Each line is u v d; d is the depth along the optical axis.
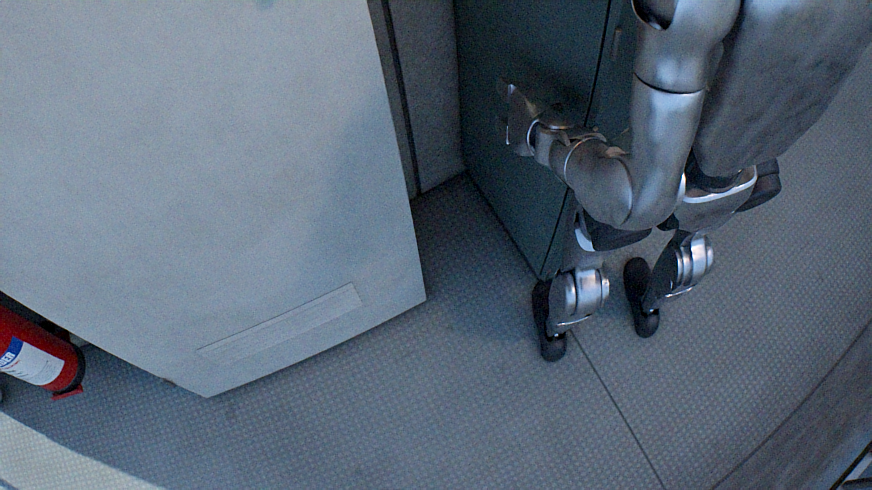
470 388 1.146
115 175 0.626
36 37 0.482
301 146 0.707
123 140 0.597
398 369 1.226
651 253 1.198
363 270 1.015
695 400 0.920
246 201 0.741
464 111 1.267
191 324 0.930
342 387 1.232
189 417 1.262
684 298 1.091
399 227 0.950
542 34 0.773
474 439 1.061
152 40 0.530
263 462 1.147
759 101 0.389
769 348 0.908
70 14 0.481
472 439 1.063
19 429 1.305
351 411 1.187
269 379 1.288
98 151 0.594
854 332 0.803
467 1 0.985
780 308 0.955
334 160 0.750
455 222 1.429
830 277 0.927
